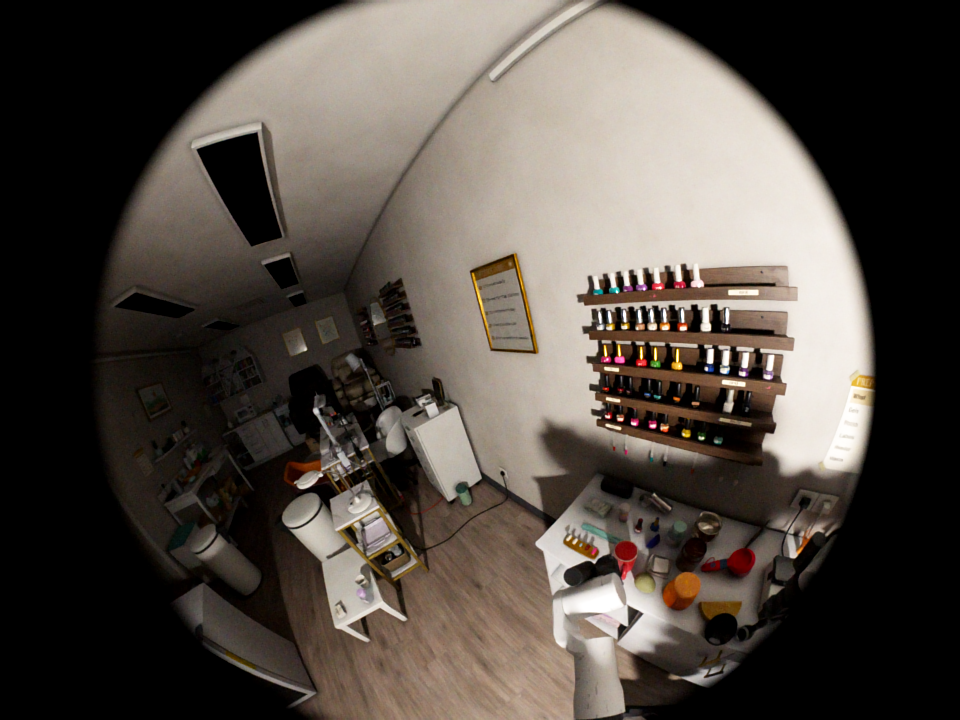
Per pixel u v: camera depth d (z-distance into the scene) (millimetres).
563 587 1013
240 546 1556
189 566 867
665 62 202
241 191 673
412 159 1138
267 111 381
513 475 1714
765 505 402
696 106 236
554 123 533
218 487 2051
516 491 1788
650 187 450
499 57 476
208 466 1761
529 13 255
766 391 336
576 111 463
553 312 903
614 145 454
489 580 1245
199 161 346
